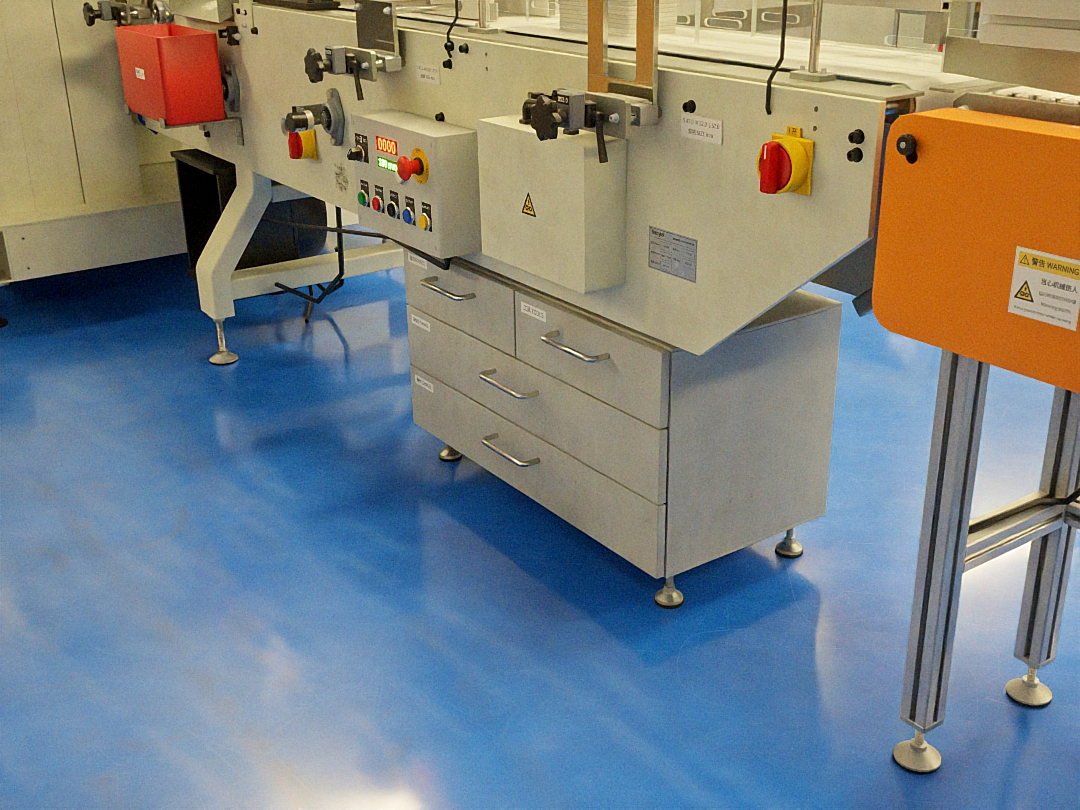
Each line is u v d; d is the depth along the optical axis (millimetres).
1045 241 1185
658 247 1681
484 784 1570
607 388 1867
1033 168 1177
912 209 1305
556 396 1991
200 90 2730
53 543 2178
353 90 2324
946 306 1298
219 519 2252
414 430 2613
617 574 2047
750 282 1547
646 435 1812
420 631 1898
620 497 1906
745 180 1513
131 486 2385
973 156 1229
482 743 1645
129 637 1897
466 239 2036
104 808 1542
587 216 1684
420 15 2251
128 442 2579
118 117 3369
